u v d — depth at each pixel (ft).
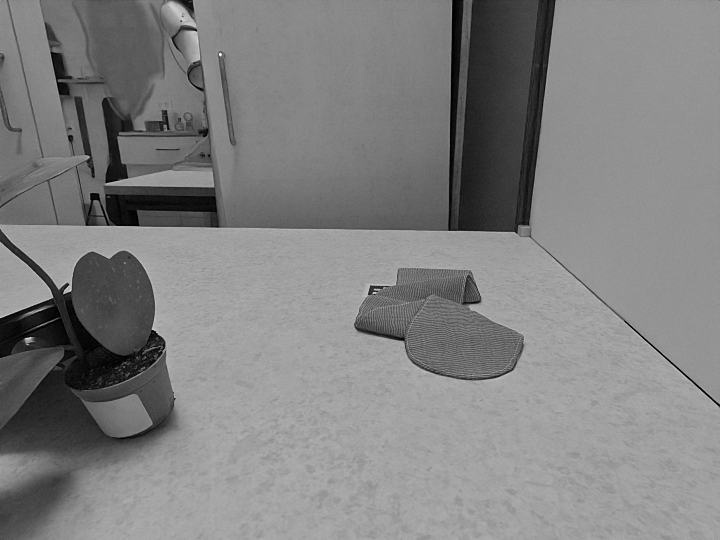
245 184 3.073
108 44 3.225
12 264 2.063
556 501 0.790
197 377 1.167
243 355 1.274
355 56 2.937
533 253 2.225
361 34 2.901
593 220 1.737
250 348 1.313
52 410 1.036
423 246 2.346
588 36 1.816
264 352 1.290
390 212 3.313
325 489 0.816
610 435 0.954
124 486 0.822
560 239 2.077
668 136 1.270
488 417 1.011
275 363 1.233
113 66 3.271
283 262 2.089
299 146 3.055
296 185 3.134
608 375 1.175
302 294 1.712
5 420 0.667
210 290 1.752
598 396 1.087
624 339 1.365
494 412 1.028
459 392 1.103
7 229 2.706
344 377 1.166
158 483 0.829
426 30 2.960
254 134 2.982
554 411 1.031
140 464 0.875
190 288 1.773
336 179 3.168
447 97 3.120
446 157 3.254
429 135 3.182
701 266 1.124
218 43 2.780
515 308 1.586
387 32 2.924
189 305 1.613
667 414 1.021
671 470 0.859
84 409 1.039
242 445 0.925
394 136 3.143
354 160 3.148
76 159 0.834
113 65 3.268
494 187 5.235
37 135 3.508
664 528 0.738
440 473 0.852
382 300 1.505
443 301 1.445
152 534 0.728
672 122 1.253
